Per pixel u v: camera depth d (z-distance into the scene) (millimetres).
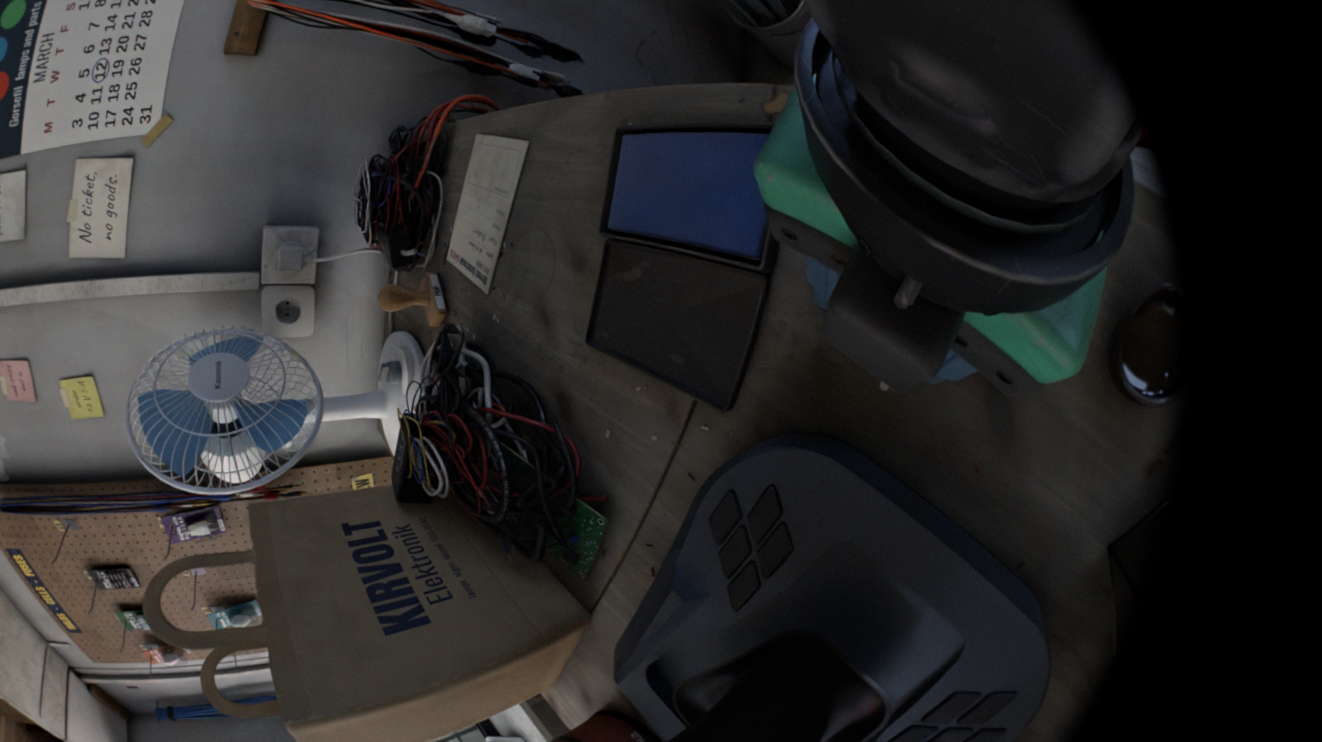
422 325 528
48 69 200
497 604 277
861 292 52
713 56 798
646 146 199
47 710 278
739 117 159
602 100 237
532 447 280
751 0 576
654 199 200
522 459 299
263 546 278
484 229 377
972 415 83
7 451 339
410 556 311
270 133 460
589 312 270
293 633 212
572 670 294
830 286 105
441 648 231
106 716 509
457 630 248
